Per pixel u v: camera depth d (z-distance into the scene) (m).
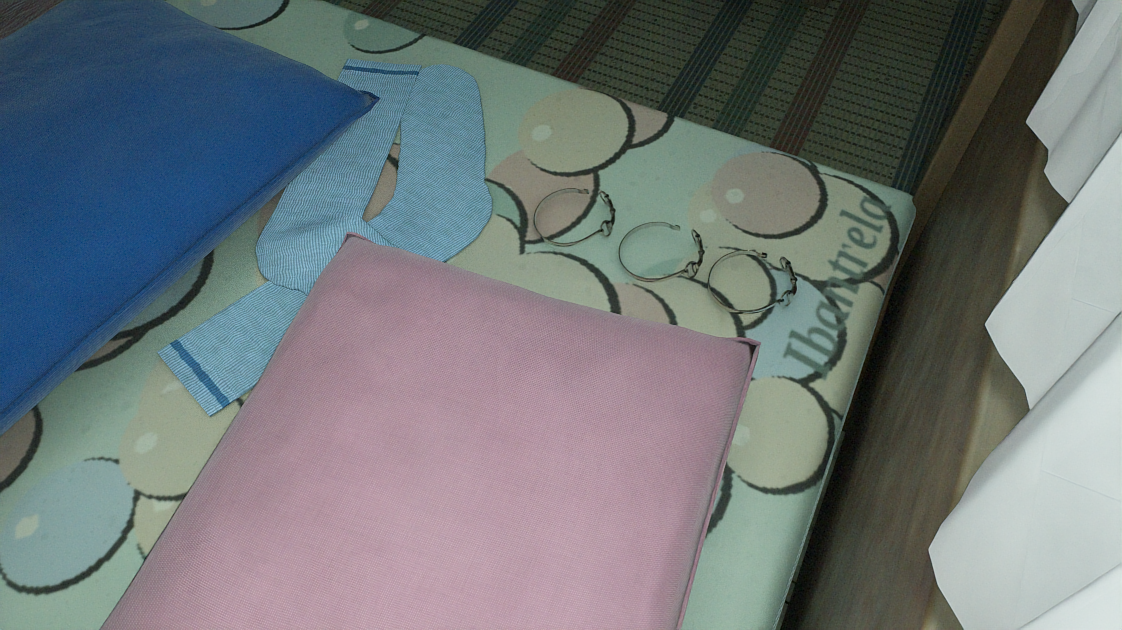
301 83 0.729
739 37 1.558
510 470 0.488
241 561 0.454
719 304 0.695
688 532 0.500
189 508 0.497
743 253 0.726
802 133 1.413
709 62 1.515
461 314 0.568
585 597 0.455
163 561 0.473
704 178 0.786
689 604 0.557
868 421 0.625
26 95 0.670
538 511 0.475
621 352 0.558
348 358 0.544
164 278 0.658
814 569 0.593
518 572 0.456
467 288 0.591
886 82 1.487
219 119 0.684
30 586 0.561
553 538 0.468
